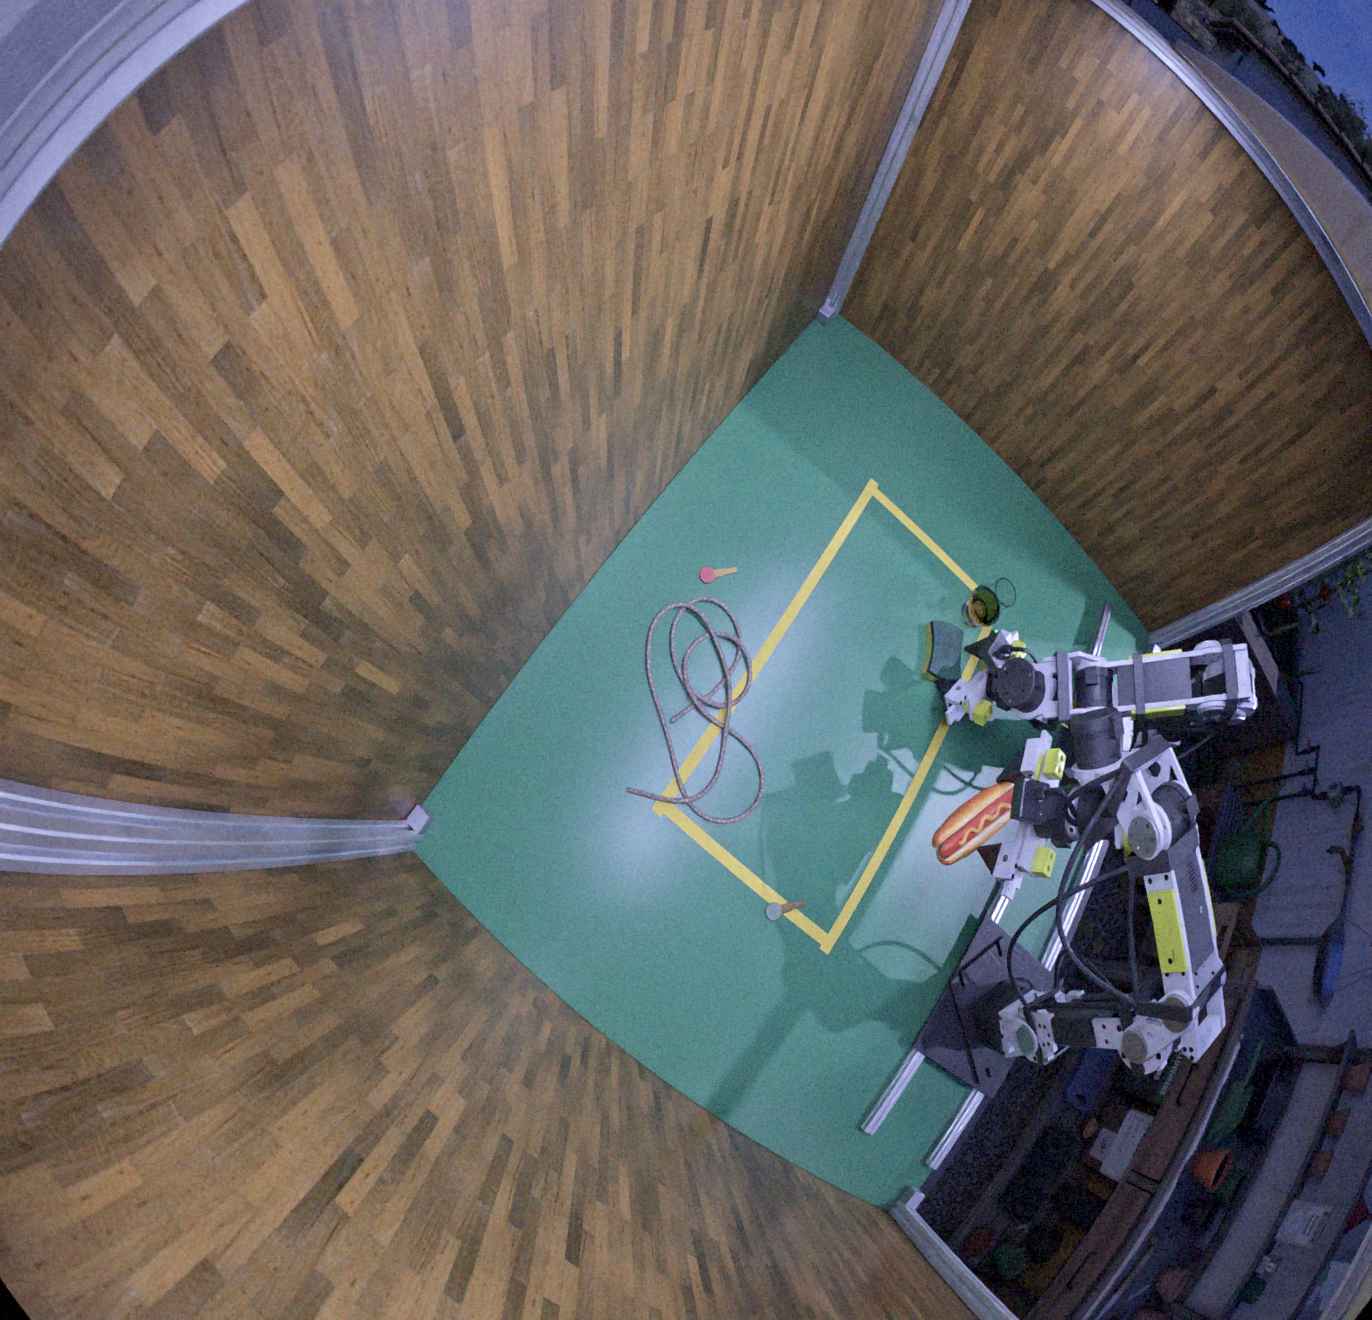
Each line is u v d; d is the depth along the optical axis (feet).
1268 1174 1.666
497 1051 1.454
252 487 0.718
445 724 2.166
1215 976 1.088
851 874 2.613
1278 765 4.953
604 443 1.952
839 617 2.938
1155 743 1.448
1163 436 2.321
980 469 3.348
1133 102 1.254
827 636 2.903
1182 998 1.104
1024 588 3.169
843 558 3.029
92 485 0.409
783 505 3.059
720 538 2.959
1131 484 2.705
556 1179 1.051
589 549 2.522
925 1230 1.824
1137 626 3.269
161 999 0.524
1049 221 2.043
